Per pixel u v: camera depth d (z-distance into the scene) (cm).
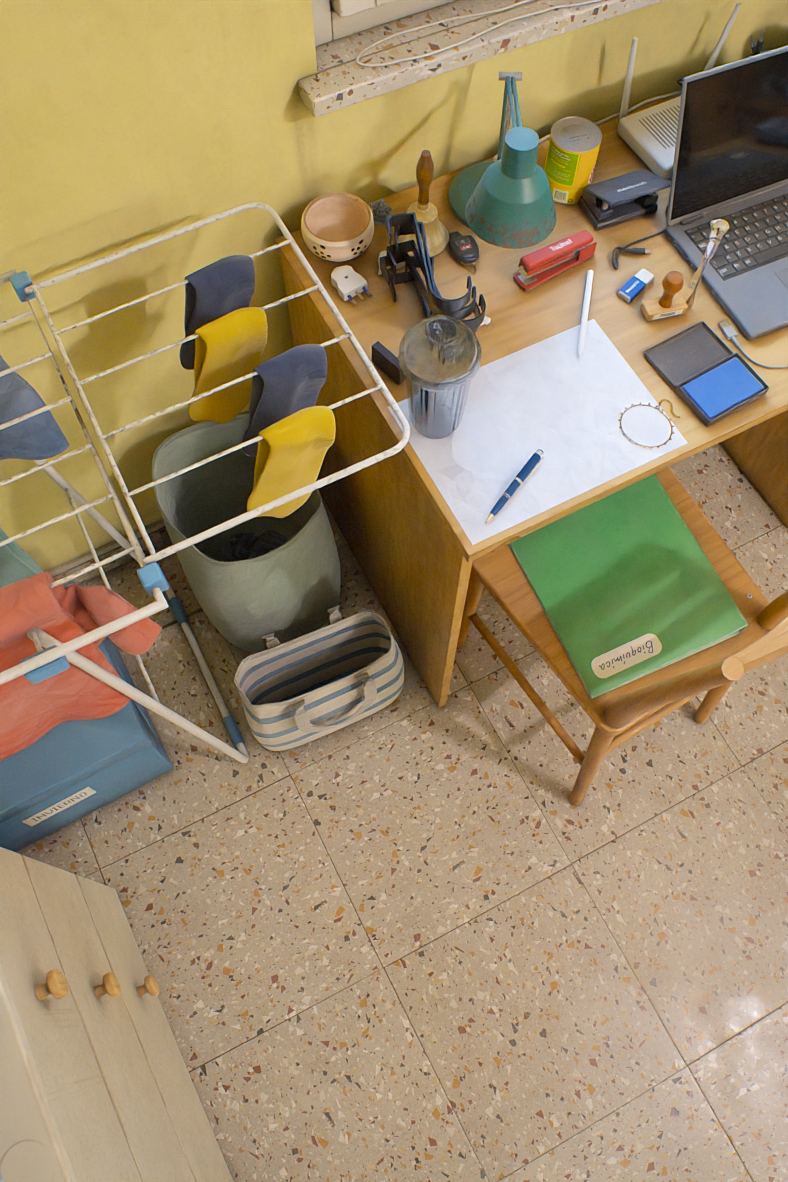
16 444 127.3
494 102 138.9
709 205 138.2
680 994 164.5
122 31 102.6
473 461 123.3
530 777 180.6
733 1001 164.0
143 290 137.7
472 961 167.0
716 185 135.9
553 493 121.4
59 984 103.8
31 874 122.7
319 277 136.1
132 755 163.0
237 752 171.6
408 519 139.8
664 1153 154.2
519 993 164.8
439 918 170.0
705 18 143.9
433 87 131.0
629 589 145.4
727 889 171.9
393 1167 153.5
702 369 129.2
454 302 119.5
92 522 182.1
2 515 166.5
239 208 119.2
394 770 181.1
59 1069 99.7
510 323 132.7
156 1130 121.5
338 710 169.5
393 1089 158.4
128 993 140.7
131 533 101.4
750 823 176.9
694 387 126.6
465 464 123.1
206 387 118.2
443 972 166.2
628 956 167.2
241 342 113.2
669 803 178.5
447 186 143.6
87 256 127.4
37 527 101.6
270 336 160.8
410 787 179.8
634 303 134.3
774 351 130.9
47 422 126.0
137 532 192.1
